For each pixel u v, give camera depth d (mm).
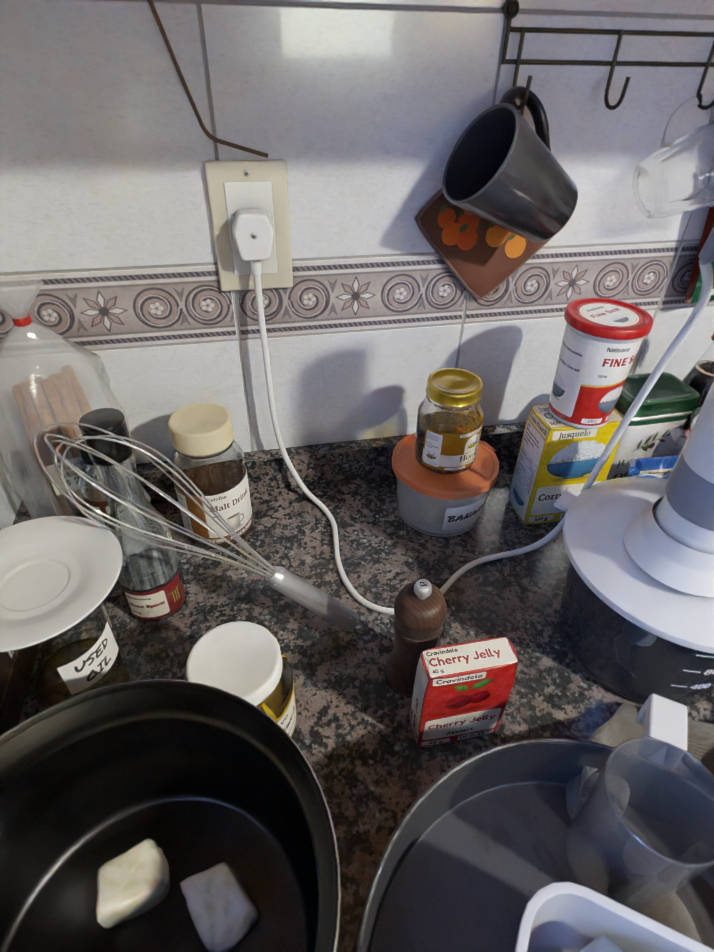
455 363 673
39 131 453
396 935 346
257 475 687
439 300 617
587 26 488
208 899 351
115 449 435
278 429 638
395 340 637
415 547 635
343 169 517
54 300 533
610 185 579
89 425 407
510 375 701
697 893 366
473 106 508
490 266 595
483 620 559
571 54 499
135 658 518
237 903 352
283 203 518
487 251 584
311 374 641
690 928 341
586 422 576
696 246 644
